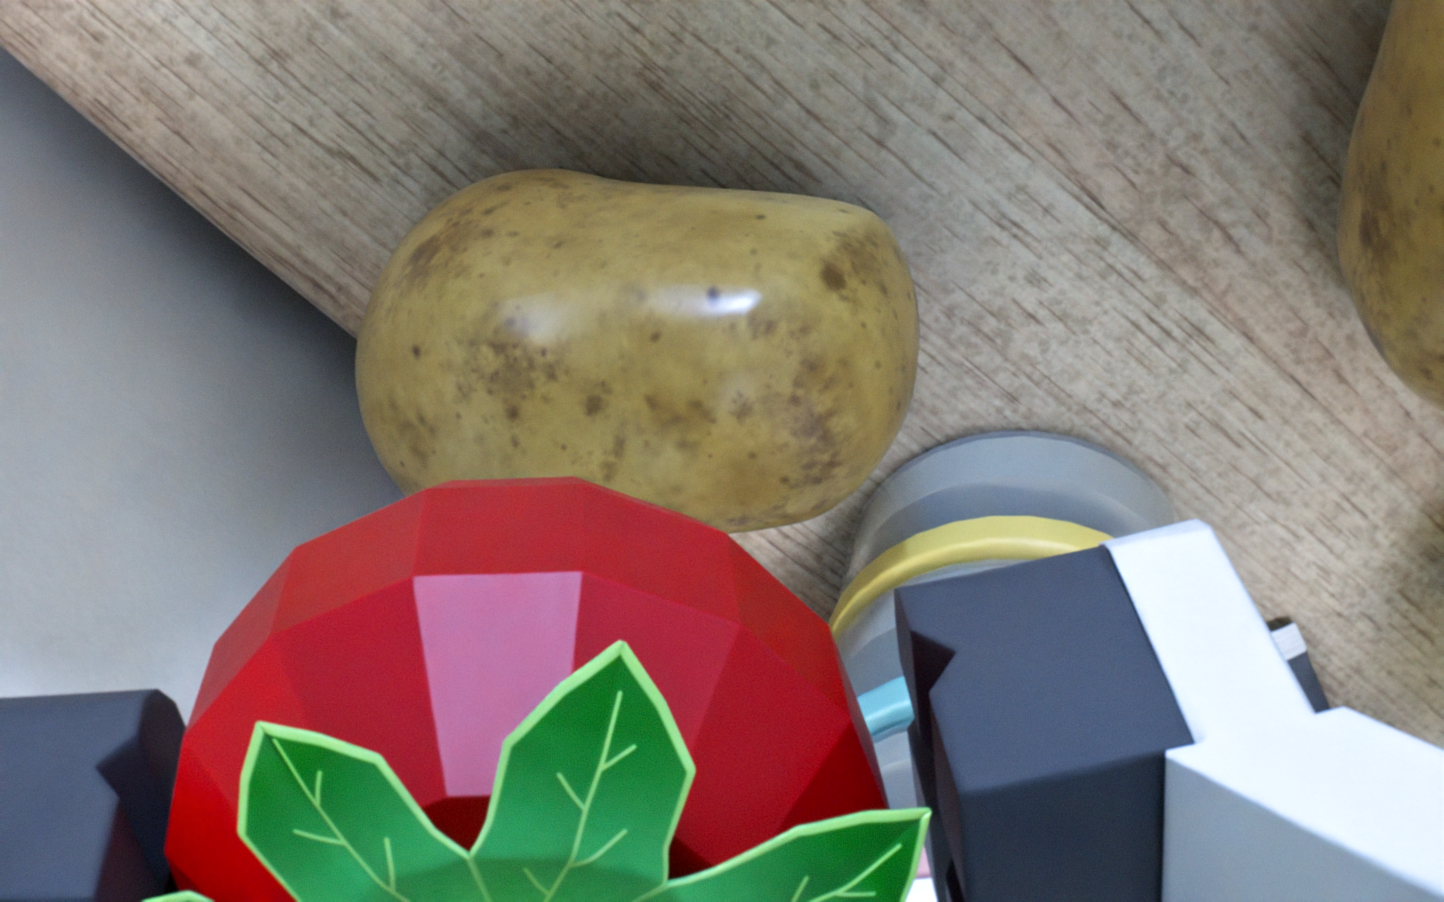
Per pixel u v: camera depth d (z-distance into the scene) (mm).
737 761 69
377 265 372
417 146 358
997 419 362
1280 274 336
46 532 310
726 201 311
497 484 79
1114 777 67
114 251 371
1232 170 329
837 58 333
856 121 338
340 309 379
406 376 302
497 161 356
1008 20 324
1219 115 325
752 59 337
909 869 65
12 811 71
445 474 300
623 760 62
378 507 373
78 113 391
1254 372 347
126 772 75
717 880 63
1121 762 66
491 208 314
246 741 70
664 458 289
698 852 66
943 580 80
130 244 375
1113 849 68
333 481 369
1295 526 361
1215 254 337
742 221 304
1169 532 80
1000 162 337
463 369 295
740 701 70
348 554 75
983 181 339
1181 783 65
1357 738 64
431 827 62
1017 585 78
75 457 327
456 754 66
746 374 287
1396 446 348
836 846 63
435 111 353
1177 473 360
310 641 70
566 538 73
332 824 62
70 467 324
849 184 344
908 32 329
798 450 291
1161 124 327
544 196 316
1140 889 69
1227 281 339
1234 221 333
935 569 331
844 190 345
